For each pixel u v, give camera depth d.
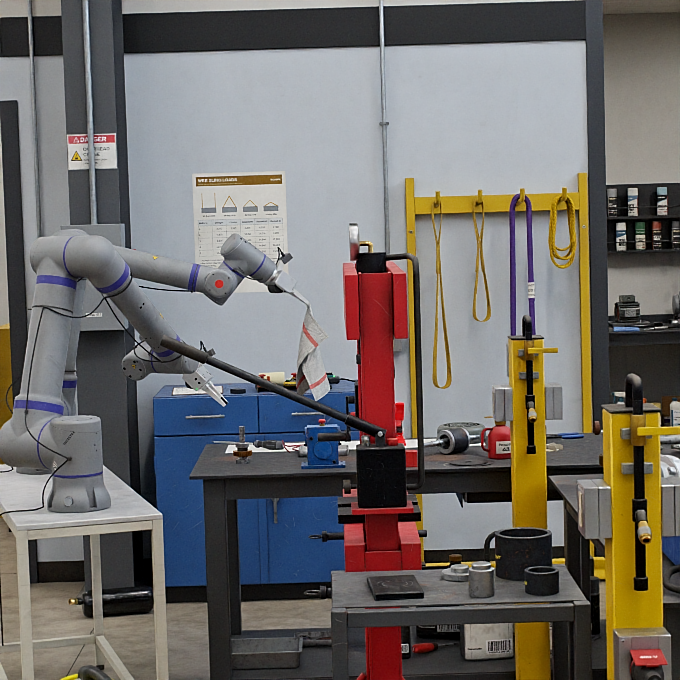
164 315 8.059
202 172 8.010
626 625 3.473
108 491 5.728
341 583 3.984
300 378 6.505
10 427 5.472
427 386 8.089
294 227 8.030
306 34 7.952
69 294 5.545
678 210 11.622
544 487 5.370
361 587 3.936
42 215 8.022
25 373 5.496
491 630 5.763
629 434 3.422
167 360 5.861
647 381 11.711
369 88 7.983
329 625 7.151
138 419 8.096
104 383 7.680
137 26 7.946
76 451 5.336
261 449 6.091
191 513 7.567
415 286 4.224
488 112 7.994
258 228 8.029
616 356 11.698
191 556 7.581
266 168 8.009
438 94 7.987
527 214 7.871
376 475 4.200
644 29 11.532
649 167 11.602
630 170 11.603
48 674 6.518
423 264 8.046
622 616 3.472
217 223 8.027
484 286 8.055
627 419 3.442
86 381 7.679
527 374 5.301
